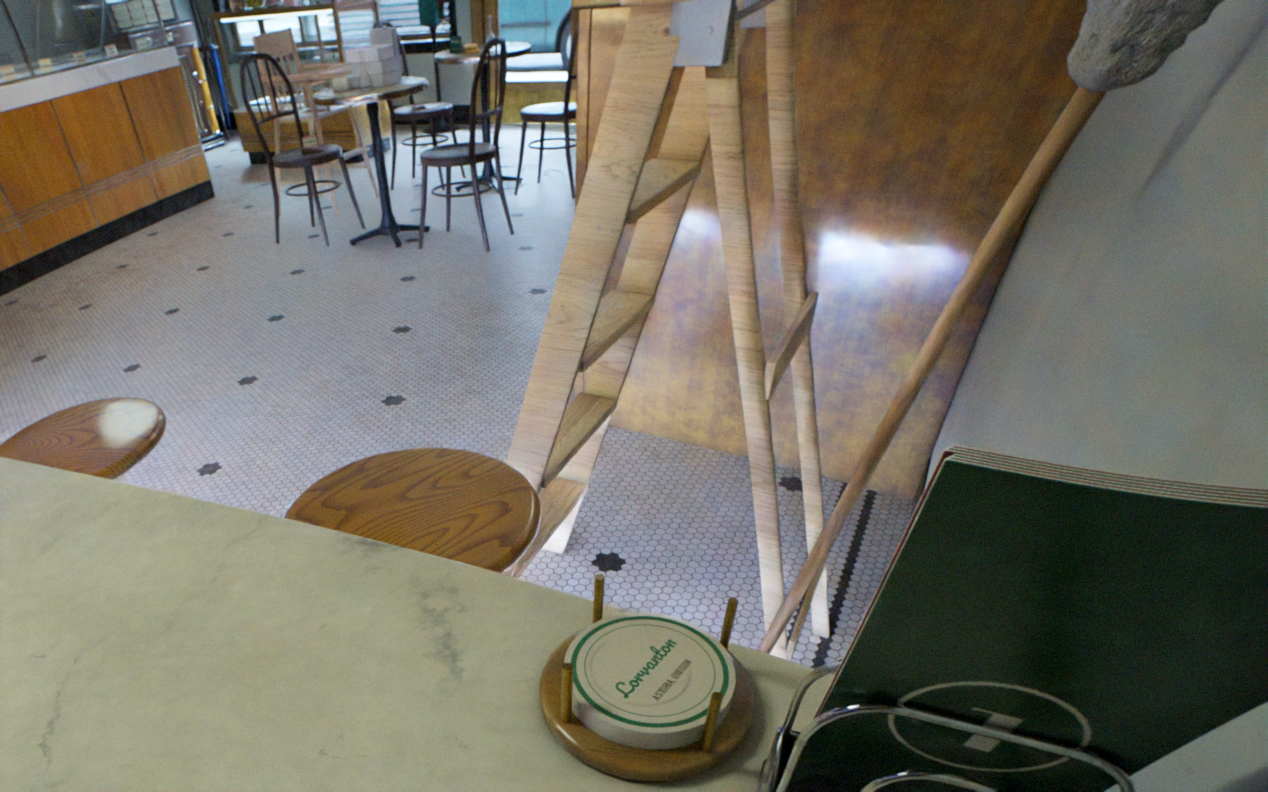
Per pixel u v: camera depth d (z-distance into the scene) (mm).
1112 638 182
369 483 1053
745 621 1817
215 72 6520
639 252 1309
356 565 512
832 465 2140
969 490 159
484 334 2989
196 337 3307
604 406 1563
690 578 1928
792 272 1190
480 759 403
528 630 458
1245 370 320
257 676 455
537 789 388
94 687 464
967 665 217
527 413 1287
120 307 3754
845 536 2000
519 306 3166
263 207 4822
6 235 4092
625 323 1282
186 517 572
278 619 485
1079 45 547
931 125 1461
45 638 500
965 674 221
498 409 2557
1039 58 1340
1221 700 188
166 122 4649
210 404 2814
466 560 925
